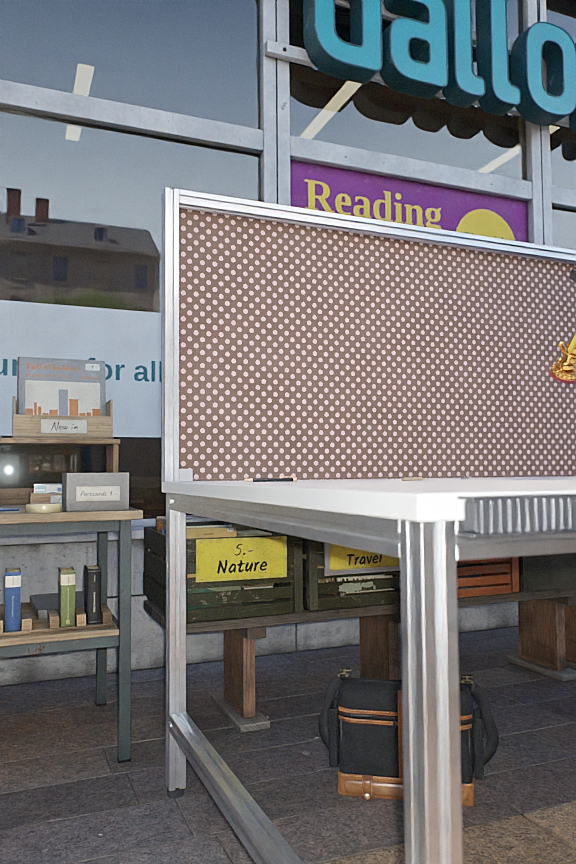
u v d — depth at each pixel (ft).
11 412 10.344
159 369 11.232
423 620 2.485
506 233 14.105
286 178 12.103
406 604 2.585
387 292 7.443
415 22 12.602
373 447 7.276
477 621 12.326
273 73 12.113
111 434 8.388
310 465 6.982
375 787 6.034
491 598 8.775
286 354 6.943
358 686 6.197
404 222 13.178
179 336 6.523
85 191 22.687
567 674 9.408
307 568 7.718
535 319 8.225
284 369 6.926
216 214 6.730
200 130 11.561
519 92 13.455
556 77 14.081
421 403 7.538
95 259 22.696
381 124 20.902
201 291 6.630
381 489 3.110
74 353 10.736
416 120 20.681
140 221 23.332
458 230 13.651
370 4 12.253
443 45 12.816
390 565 8.065
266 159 11.976
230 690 8.288
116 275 22.930
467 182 13.619
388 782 6.047
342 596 7.832
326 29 11.885
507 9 14.834
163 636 10.196
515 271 8.145
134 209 23.275
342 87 15.490
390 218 13.063
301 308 7.034
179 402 6.490
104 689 8.564
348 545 3.020
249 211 6.727
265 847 3.939
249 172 24.176
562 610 9.653
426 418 7.553
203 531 7.739
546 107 13.700
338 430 7.126
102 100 10.963
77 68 14.664
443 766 2.516
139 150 22.462
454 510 2.520
